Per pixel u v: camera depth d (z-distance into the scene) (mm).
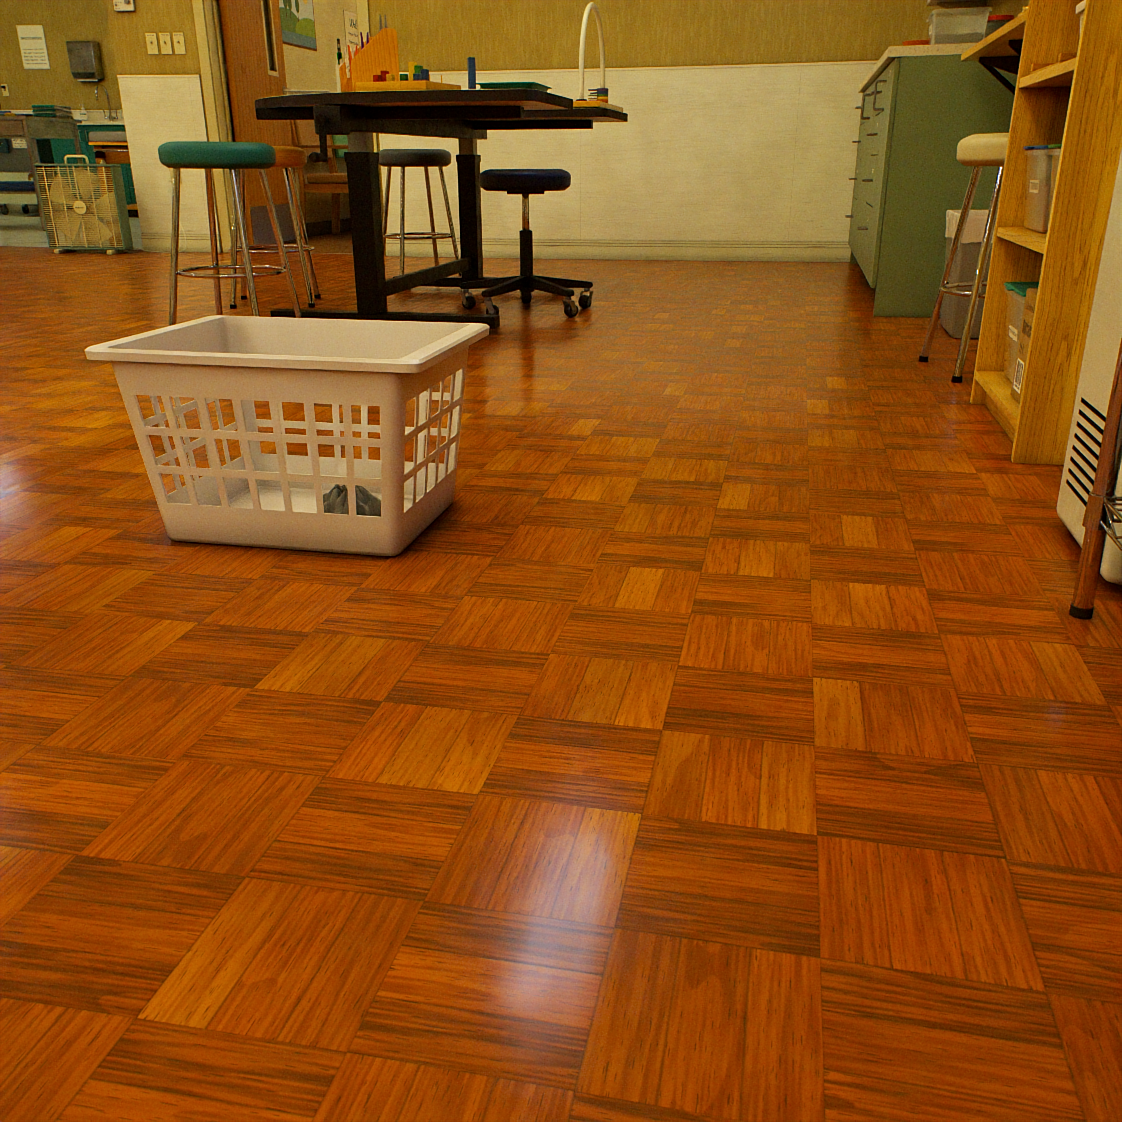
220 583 1468
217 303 3622
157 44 6474
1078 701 1141
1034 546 1596
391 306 4297
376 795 975
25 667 1227
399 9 6116
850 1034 709
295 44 7869
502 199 6353
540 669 1215
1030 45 2258
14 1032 716
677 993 743
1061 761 1028
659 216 6198
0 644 1286
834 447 2153
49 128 8754
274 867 877
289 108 3482
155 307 4256
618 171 6160
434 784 991
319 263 6117
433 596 1421
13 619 1356
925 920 814
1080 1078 678
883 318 3899
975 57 3391
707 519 1723
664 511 1764
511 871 869
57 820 943
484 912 823
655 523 1705
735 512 1757
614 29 5916
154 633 1313
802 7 5692
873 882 856
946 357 3121
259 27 6968
